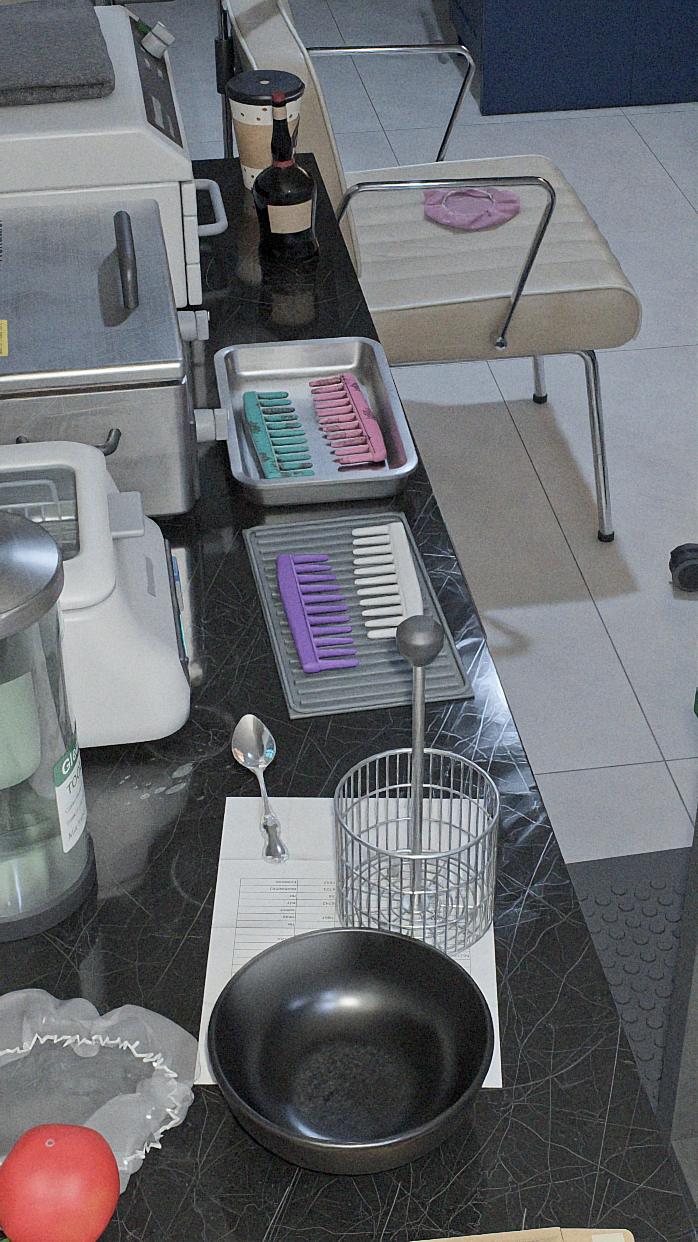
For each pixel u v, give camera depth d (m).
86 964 1.109
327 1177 0.984
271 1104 1.003
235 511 1.510
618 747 2.675
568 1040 1.058
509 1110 1.019
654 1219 0.961
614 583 3.006
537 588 2.996
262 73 2.004
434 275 2.864
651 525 3.143
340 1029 1.046
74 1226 0.901
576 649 2.864
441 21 5.234
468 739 1.274
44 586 1.017
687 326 3.727
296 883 1.161
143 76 1.802
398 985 1.048
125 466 1.447
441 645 1.019
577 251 2.902
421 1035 1.036
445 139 3.213
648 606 2.954
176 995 1.088
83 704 1.228
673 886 2.435
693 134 4.543
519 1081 1.035
